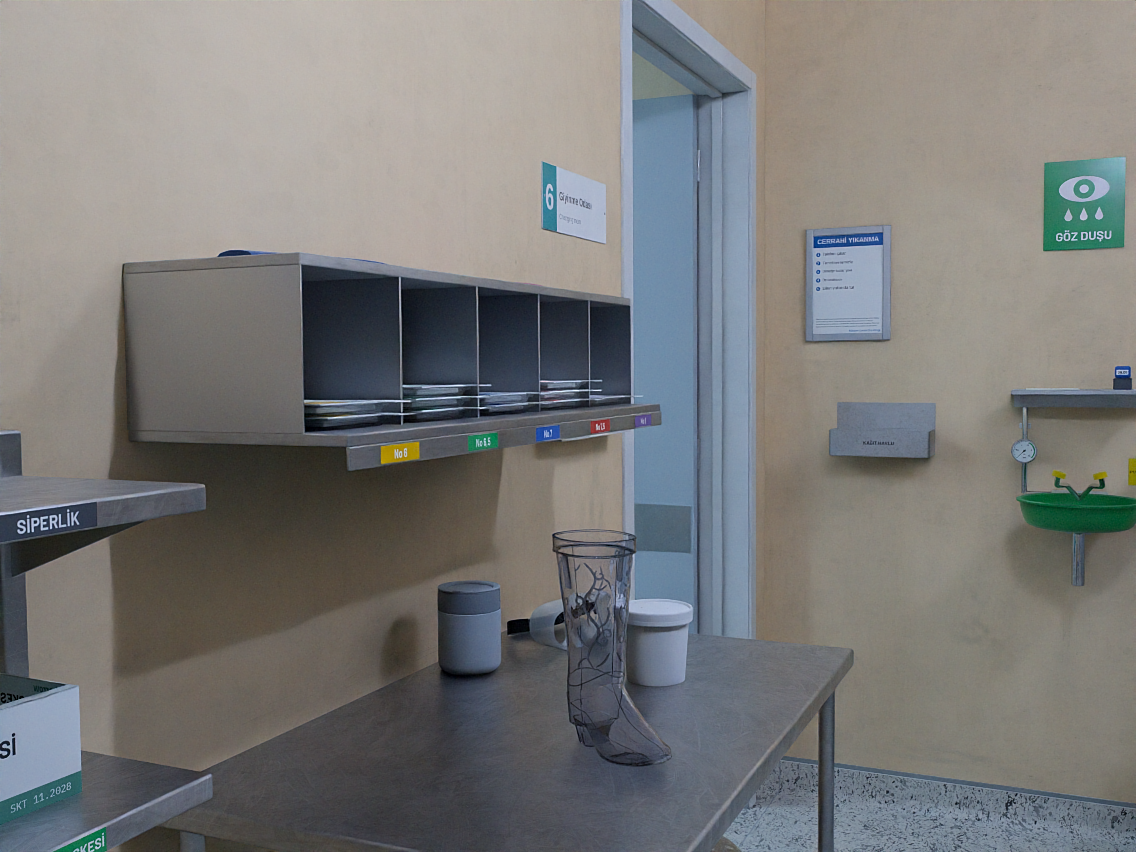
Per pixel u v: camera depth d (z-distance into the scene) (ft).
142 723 3.928
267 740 4.393
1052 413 10.406
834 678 5.291
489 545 6.209
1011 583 10.623
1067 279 10.299
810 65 11.152
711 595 11.205
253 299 3.597
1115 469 10.214
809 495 11.365
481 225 6.077
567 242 7.086
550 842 3.425
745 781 3.924
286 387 3.561
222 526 4.280
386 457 3.655
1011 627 10.643
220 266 3.645
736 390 10.998
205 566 4.200
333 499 4.911
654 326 11.142
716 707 4.762
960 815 10.881
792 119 11.250
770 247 11.404
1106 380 10.208
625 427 5.561
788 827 10.691
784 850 10.185
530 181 6.604
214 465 4.236
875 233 10.955
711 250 11.032
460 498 5.913
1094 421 10.265
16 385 3.446
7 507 2.568
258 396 3.608
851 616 11.252
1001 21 10.420
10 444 3.321
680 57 9.628
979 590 10.744
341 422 3.687
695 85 10.434
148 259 3.923
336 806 3.720
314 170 4.758
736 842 10.364
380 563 5.247
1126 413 10.155
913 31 10.740
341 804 3.736
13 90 3.422
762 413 11.437
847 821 10.820
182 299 3.716
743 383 10.966
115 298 3.792
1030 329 10.447
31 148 3.483
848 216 11.073
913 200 10.816
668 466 11.158
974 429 10.691
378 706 4.815
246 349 3.618
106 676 3.780
